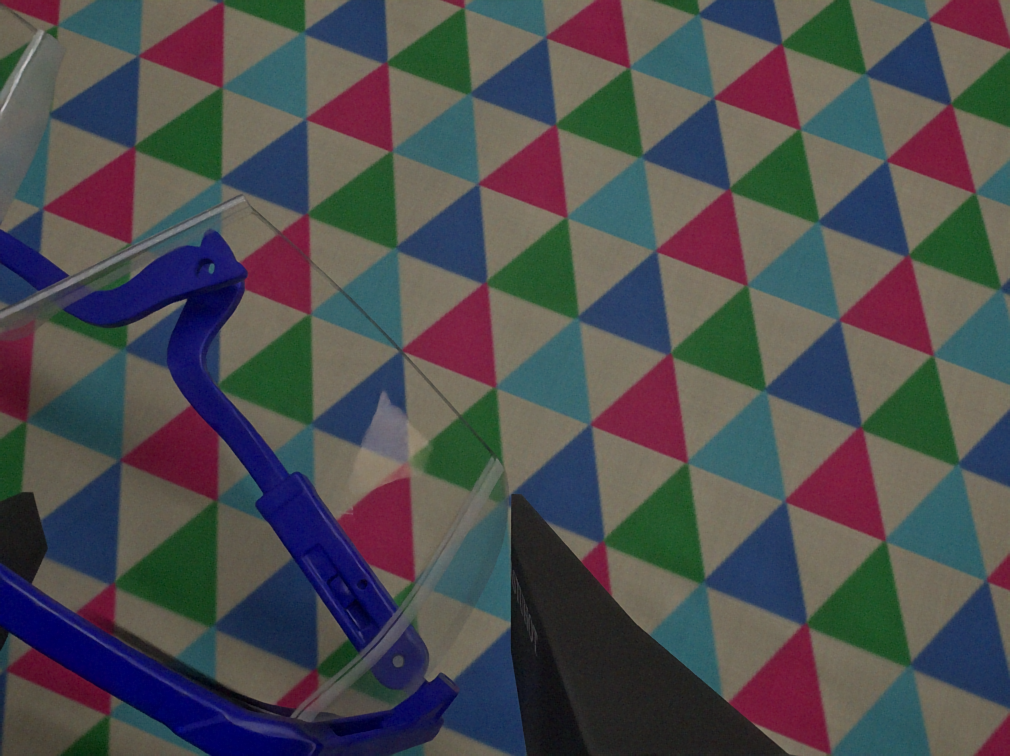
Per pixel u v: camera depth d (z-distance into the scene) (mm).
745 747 70
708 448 210
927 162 236
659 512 205
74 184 223
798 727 192
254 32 239
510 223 225
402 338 215
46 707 187
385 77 237
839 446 212
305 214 223
